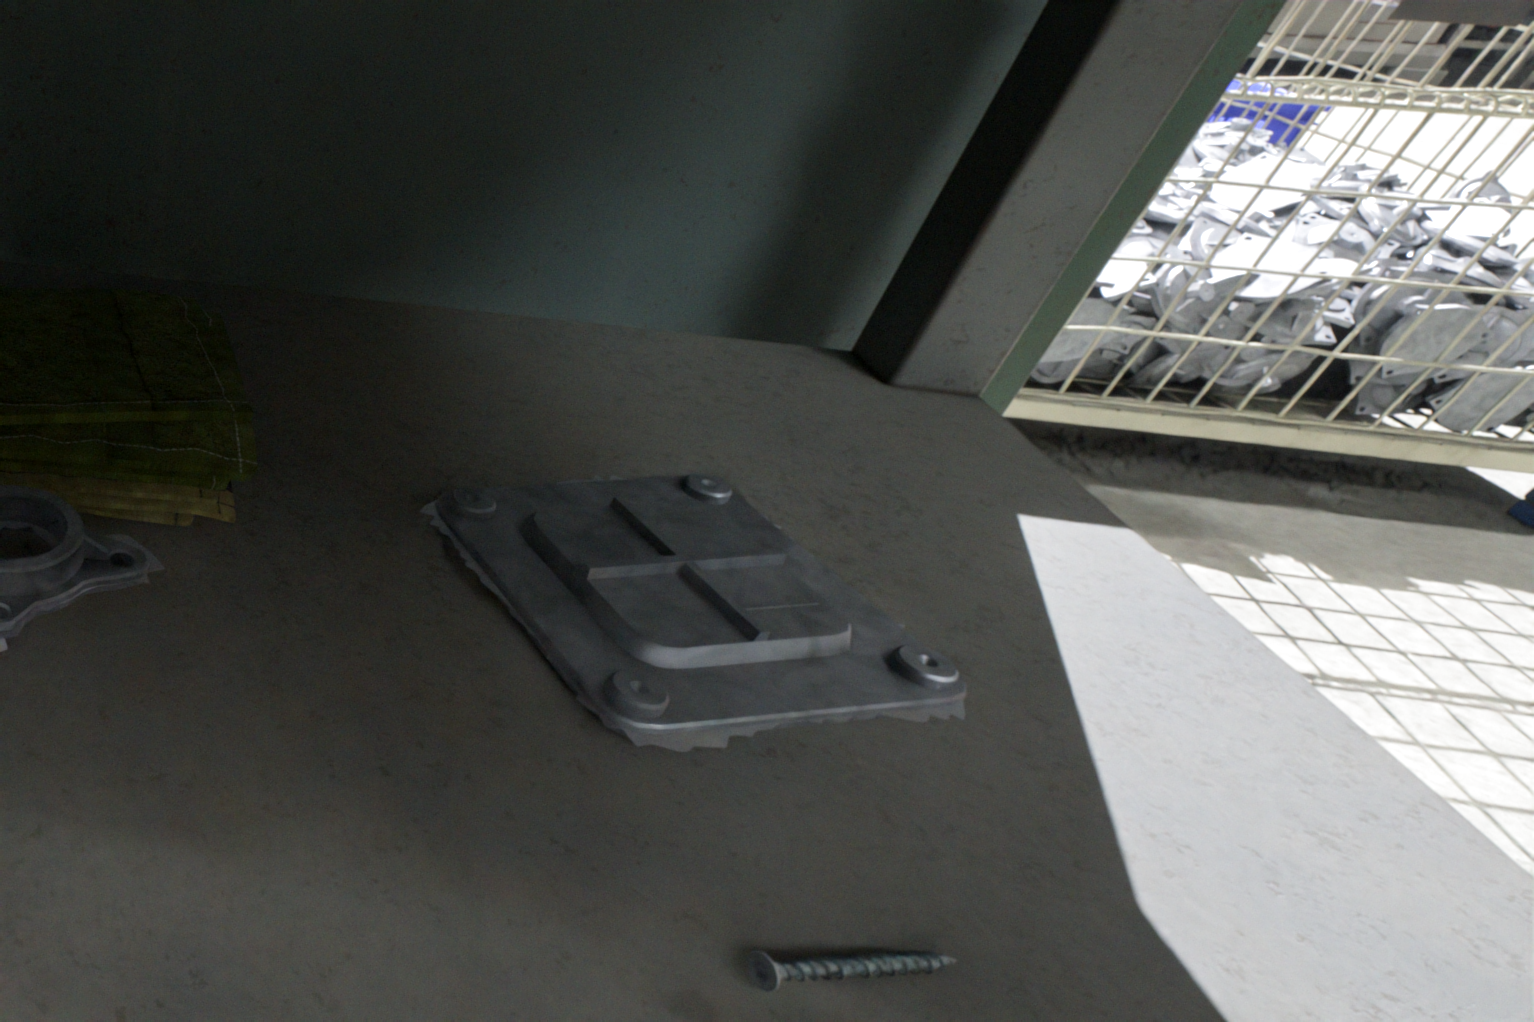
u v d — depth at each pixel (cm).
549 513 36.3
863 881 25.6
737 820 27.0
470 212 54.5
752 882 25.5
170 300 46.9
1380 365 120.9
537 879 25.4
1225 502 135.0
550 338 50.7
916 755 29.1
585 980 23.3
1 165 58.3
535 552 35.4
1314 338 123.4
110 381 40.6
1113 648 33.0
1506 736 101.8
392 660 31.7
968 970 23.7
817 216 51.2
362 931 24.1
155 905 24.5
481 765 28.3
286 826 26.5
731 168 50.7
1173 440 148.1
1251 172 142.1
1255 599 118.4
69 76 54.7
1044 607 34.6
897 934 24.4
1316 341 123.4
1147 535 128.3
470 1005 22.7
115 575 33.8
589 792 27.7
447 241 55.6
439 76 51.1
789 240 52.1
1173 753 29.4
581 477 40.4
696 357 49.4
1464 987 23.7
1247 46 50.2
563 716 29.9
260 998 22.7
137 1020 22.3
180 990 22.8
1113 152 40.6
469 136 52.4
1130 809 27.7
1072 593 35.3
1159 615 34.4
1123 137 40.2
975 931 24.6
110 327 44.6
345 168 54.5
